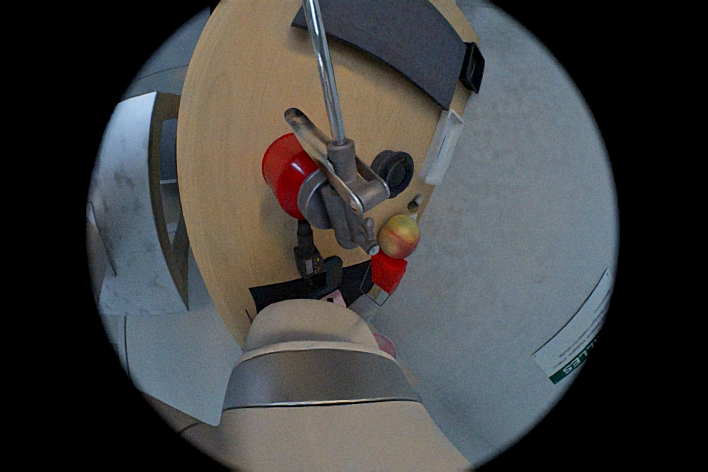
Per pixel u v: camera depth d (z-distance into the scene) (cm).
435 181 35.3
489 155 28.6
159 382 15.3
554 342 15.3
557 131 13.7
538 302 21.7
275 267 25.9
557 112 11.8
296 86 13.3
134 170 7.8
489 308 31.8
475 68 21.6
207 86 8.3
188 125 9.3
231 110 11.3
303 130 9.7
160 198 14.5
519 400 17.2
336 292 40.4
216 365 34.5
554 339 15.5
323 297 39.6
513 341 25.4
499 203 28.9
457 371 37.5
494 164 28.2
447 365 40.5
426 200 41.5
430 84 18.5
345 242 13.2
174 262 19.8
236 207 17.3
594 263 9.6
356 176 8.7
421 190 37.5
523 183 23.8
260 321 7.8
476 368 32.6
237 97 10.9
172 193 64.5
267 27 7.2
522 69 13.7
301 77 12.9
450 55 16.1
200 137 10.8
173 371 23.0
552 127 14.4
